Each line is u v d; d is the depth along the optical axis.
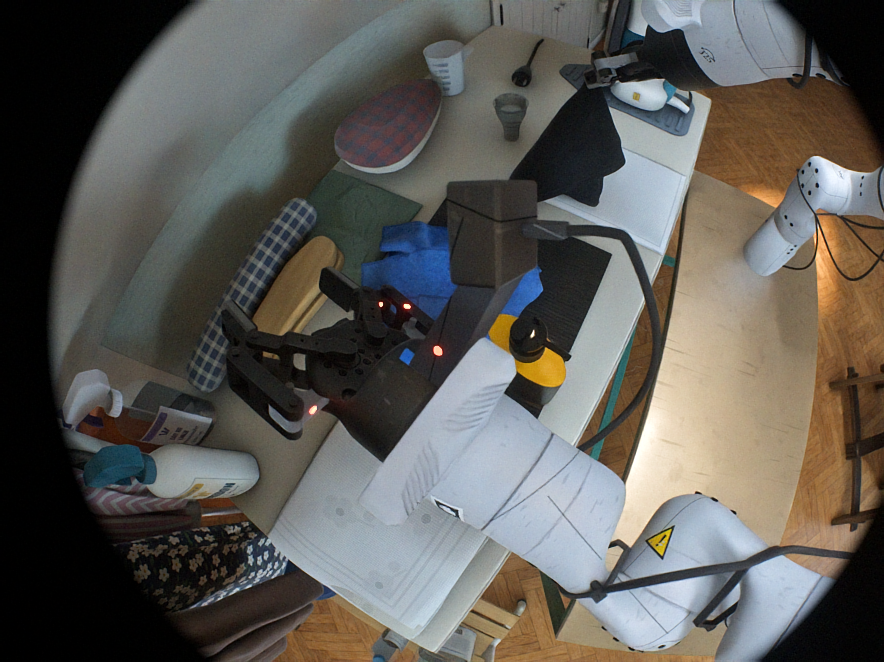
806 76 0.134
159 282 0.494
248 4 0.209
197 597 0.424
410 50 0.760
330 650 0.960
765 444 0.579
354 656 0.953
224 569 0.502
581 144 0.424
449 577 0.372
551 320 0.483
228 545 0.538
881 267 1.287
